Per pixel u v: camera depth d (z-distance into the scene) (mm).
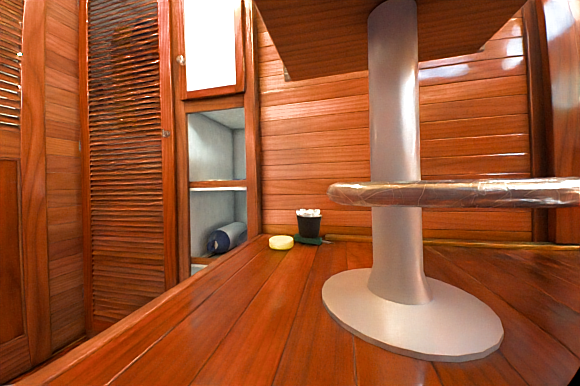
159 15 1001
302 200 905
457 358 261
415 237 358
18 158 969
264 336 314
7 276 925
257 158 918
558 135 650
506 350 275
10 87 947
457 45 496
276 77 933
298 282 478
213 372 257
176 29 1002
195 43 959
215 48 934
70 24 1207
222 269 563
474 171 751
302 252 681
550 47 652
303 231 745
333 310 357
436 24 428
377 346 290
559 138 649
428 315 323
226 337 314
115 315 1080
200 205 1123
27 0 987
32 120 1014
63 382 244
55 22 1139
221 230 1114
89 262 1117
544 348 271
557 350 264
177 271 996
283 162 926
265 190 948
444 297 370
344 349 286
